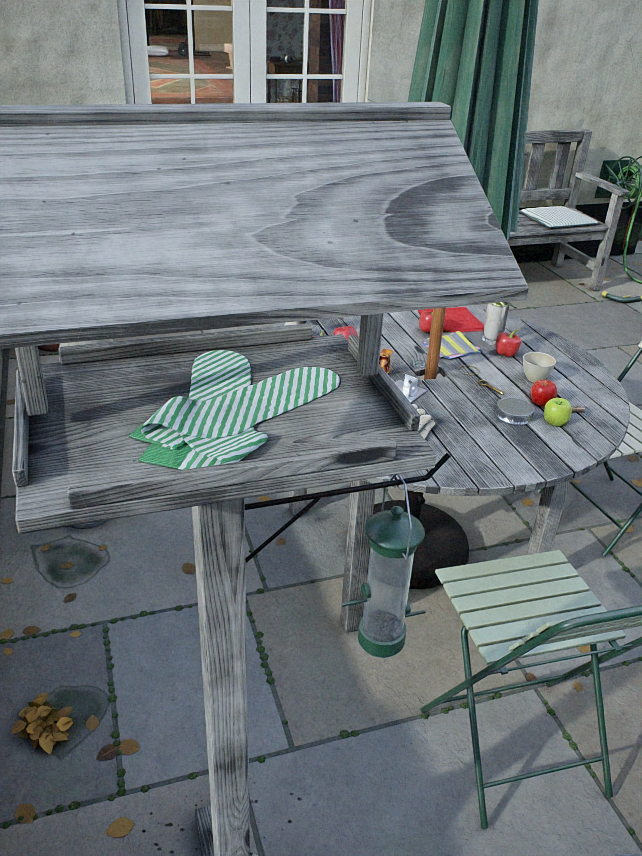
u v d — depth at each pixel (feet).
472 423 6.954
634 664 7.636
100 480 2.508
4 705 6.911
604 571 8.796
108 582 8.298
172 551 8.767
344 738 6.775
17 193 2.066
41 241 2.002
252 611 8.028
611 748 6.804
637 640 5.866
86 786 6.284
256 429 2.816
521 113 6.249
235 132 2.347
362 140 2.441
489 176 6.248
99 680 7.190
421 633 7.869
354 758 6.608
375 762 6.585
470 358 8.089
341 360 3.323
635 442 8.377
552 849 6.005
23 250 1.977
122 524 9.135
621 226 18.068
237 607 3.427
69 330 1.891
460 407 7.193
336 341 3.484
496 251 2.309
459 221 2.342
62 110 2.204
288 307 2.051
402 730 6.868
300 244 2.171
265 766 6.507
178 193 2.178
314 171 2.329
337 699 7.128
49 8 12.267
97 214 2.083
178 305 1.985
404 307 2.160
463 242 2.301
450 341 8.328
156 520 9.226
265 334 3.394
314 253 2.164
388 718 6.975
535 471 6.341
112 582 8.301
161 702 7.015
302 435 2.795
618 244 18.323
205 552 3.194
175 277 2.028
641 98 16.440
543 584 6.398
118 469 2.565
